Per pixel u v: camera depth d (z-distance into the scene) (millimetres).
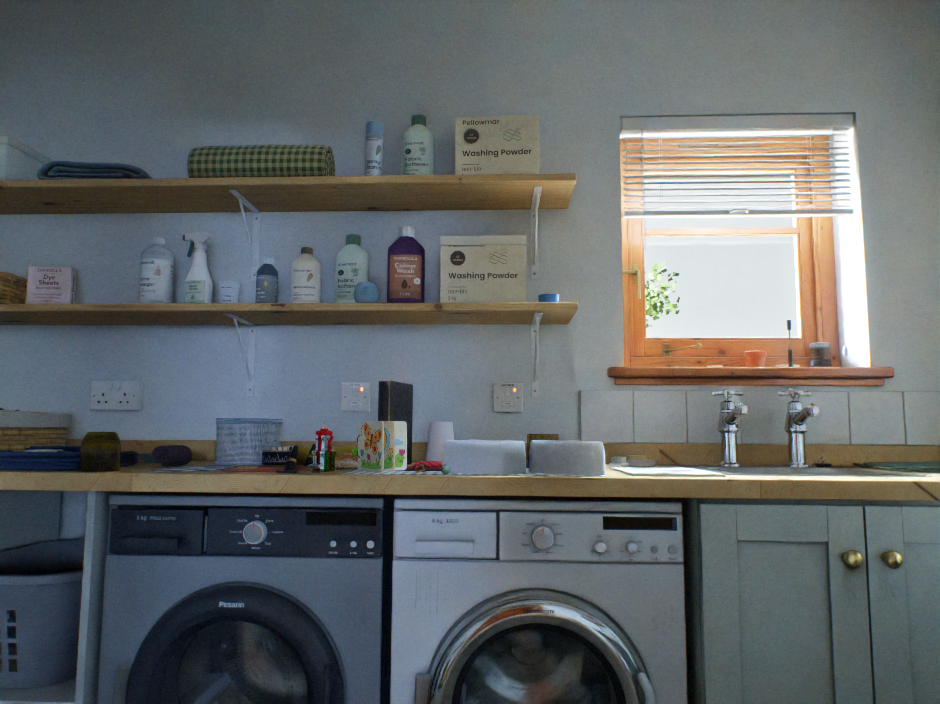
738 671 1346
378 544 1452
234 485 1430
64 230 2163
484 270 1891
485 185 1891
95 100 2204
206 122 2177
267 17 2204
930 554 1358
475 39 2161
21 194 1988
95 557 1462
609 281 2060
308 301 1962
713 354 2208
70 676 1555
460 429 2036
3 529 1814
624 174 2266
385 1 2190
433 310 1836
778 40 2111
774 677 1349
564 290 2064
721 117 2097
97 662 1470
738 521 1375
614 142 2104
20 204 2077
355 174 2134
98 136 2191
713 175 2097
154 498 1489
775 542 1375
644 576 1413
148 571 1475
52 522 2014
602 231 2077
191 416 2081
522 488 1399
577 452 1451
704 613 1360
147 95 2197
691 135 2146
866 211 2043
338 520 1461
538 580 1422
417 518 1444
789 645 1354
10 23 2247
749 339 2209
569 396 2030
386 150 2138
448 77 2152
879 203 2043
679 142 2264
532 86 2136
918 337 1997
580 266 2069
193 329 2109
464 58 2156
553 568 1423
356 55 2175
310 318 1975
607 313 2050
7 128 2209
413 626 1425
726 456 1872
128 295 2130
